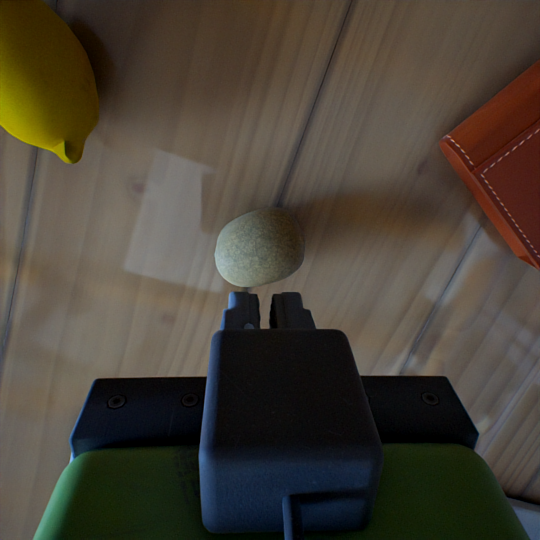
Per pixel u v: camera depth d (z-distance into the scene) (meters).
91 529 0.085
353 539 0.085
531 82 0.224
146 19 0.222
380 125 0.246
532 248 0.250
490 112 0.229
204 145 0.245
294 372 0.091
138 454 0.099
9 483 0.323
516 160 0.231
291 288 0.279
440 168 0.256
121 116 0.238
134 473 0.095
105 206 0.255
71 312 0.278
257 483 0.077
